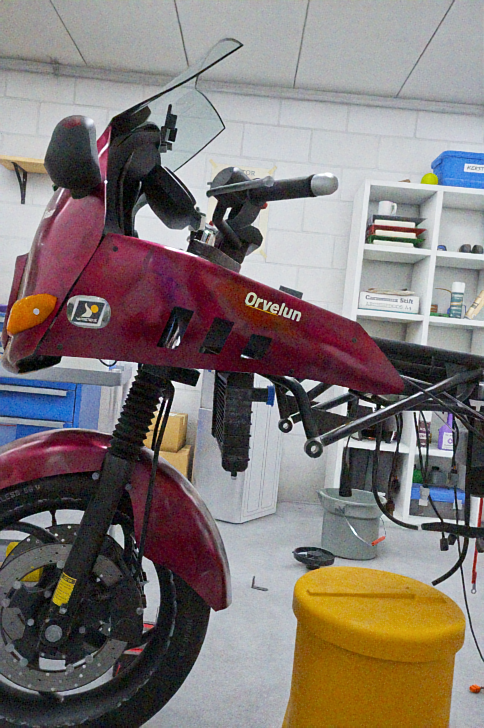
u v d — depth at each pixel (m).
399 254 3.439
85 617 1.297
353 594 1.333
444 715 1.256
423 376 1.318
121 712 1.335
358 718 1.208
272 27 3.035
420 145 3.706
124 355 1.058
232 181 1.047
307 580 1.399
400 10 2.791
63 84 3.710
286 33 3.078
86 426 3.443
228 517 3.179
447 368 1.271
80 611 1.295
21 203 3.727
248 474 3.207
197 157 3.717
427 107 3.698
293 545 2.930
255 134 3.711
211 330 1.081
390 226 3.387
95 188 1.028
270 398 1.164
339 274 3.731
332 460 3.536
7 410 3.270
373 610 1.273
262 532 3.086
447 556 3.008
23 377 1.730
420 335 3.407
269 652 1.888
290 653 1.895
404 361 1.282
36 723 1.319
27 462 1.253
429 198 3.510
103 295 1.030
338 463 3.401
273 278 3.734
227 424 1.160
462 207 3.663
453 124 3.700
